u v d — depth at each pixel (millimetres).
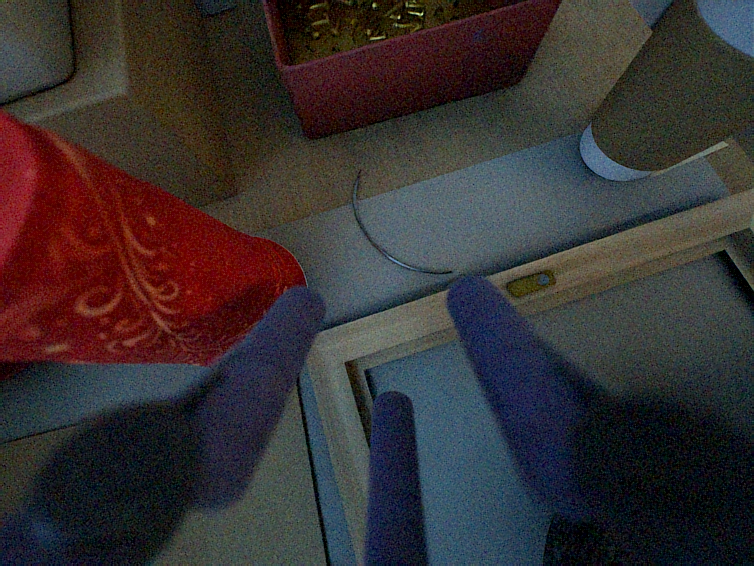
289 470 130
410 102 165
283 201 168
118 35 105
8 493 137
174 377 147
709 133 108
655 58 105
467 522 123
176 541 127
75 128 105
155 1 140
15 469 140
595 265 132
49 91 100
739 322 133
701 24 89
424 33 129
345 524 126
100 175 58
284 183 170
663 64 102
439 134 171
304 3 196
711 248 138
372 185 166
